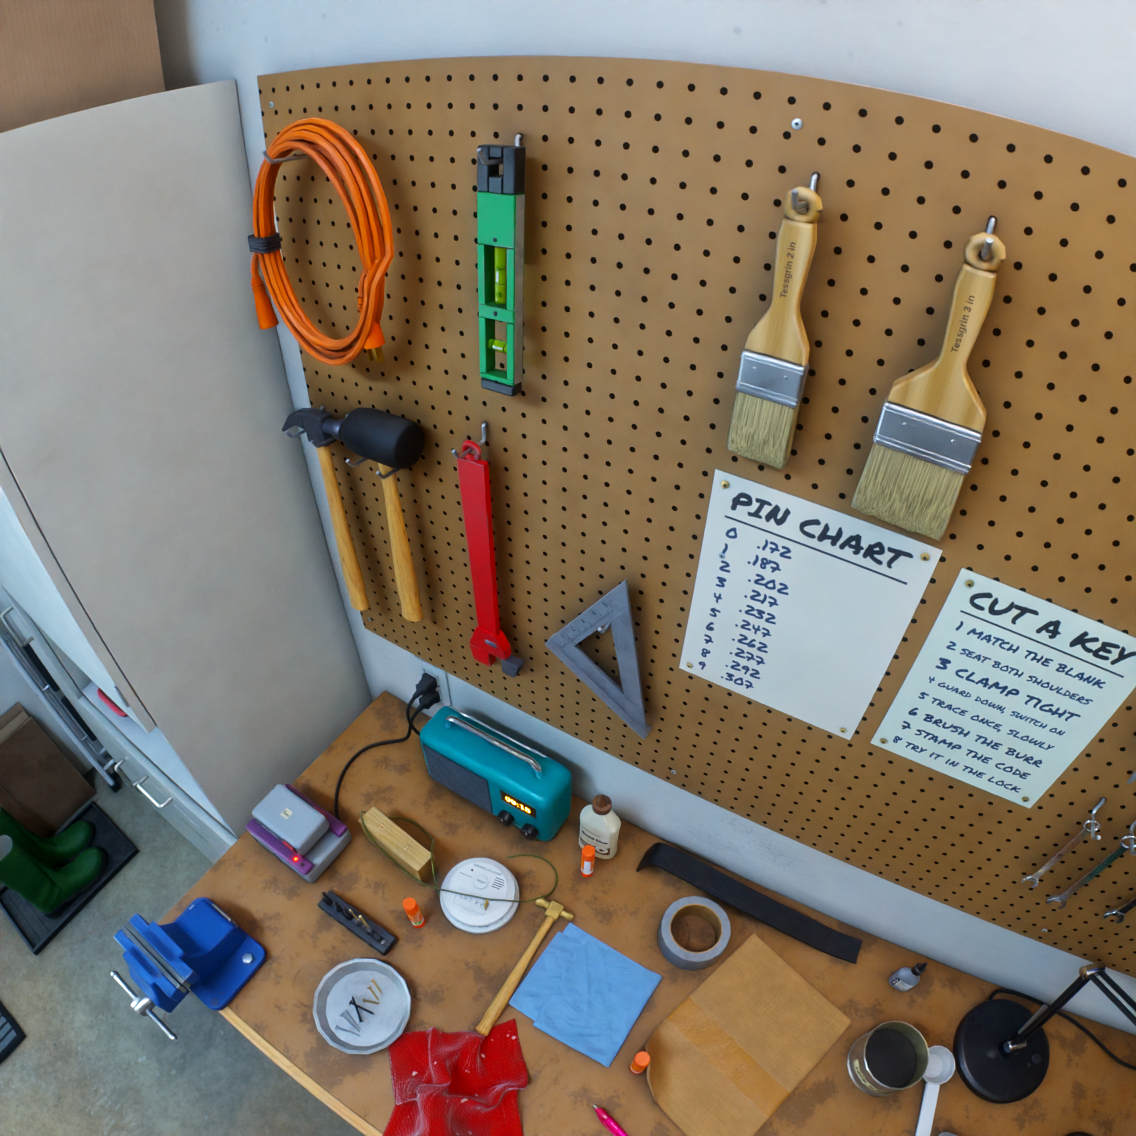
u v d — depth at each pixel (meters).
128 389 0.697
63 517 0.675
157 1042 1.455
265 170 0.596
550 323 0.620
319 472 1.007
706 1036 0.870
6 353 0.547
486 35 0.490
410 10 0.502
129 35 0.544
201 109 0.619
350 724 1.361
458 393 0.732
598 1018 0.890
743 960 0.959
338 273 0.714
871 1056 0.812
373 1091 0.791
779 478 0.595
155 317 0.692
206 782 1.031
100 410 0.674
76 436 0.657
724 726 0.833
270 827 1.000
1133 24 0.274
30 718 1.771
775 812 0.885
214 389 0.809
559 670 0.941
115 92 0.569
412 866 1.001
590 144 0.494
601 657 0.876
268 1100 1.394
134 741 1.274
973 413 0.437
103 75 0.546
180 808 1.310
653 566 0.737
